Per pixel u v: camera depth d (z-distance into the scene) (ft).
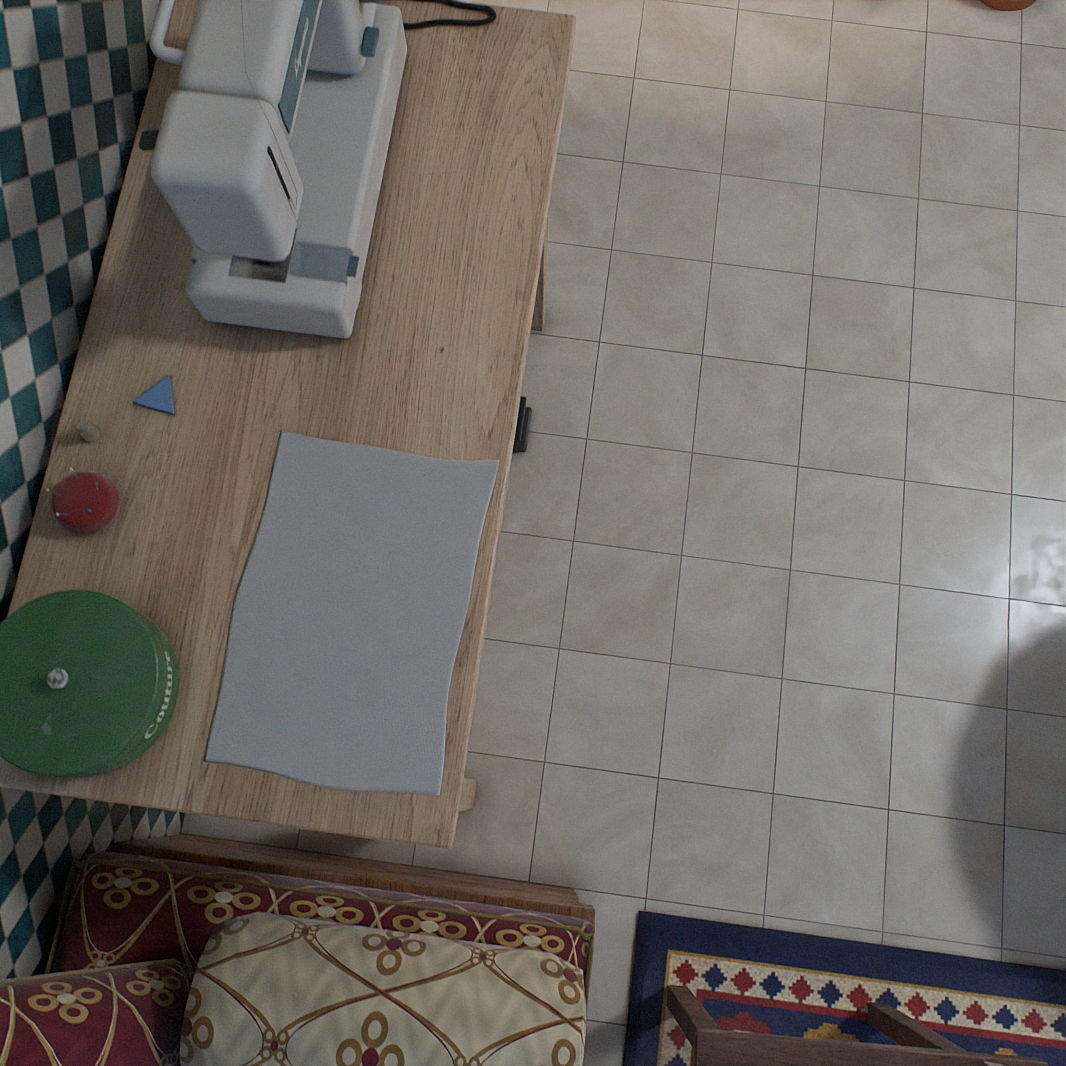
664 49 6.899
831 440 6.221
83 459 3.598
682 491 6.131
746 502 6.118
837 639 5.920
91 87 3.652
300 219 3.554
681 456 6.186
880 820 5.673
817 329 6.402
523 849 5.614
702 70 6.861
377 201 3.809
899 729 5.797
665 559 6.027
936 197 6.642
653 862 5.605
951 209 6.622
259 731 3.371
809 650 5.903
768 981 5.444
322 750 3.358
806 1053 3.913
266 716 3.383
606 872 5.589
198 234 3.110
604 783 5.706
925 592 5.994
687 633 5.919
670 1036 5.373
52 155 3.459
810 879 5.592
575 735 5.769
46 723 3.149
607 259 6.506
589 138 6.723
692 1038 4.530
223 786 3.328
